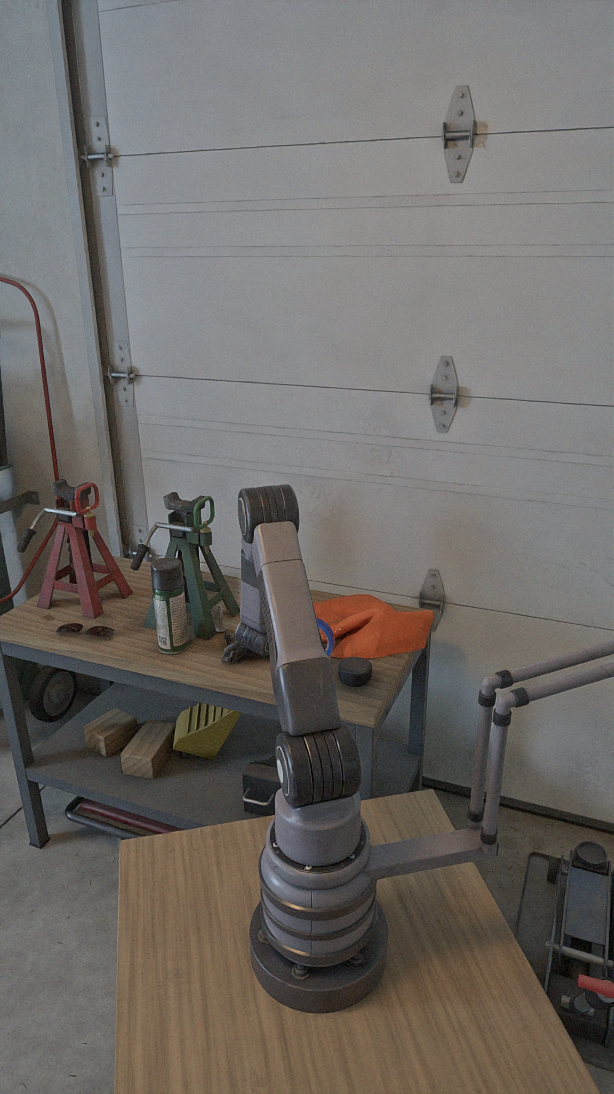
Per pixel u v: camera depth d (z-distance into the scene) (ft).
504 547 5.848
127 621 5.592
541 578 5.826
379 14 4.840
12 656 5.559
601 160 4.666
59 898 5.838
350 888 3.162
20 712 5.864
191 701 6.901
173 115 5.597
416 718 6.019
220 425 6.415
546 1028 3.200
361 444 5.988
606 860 5.616
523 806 6.651
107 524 7.551
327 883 3.106
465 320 5.333
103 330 6.573
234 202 5.656
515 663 6.180
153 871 4.032
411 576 6.255
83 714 6.713
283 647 3.174
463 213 5.082
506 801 6.701
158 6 5.352
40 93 6.132
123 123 5.768
